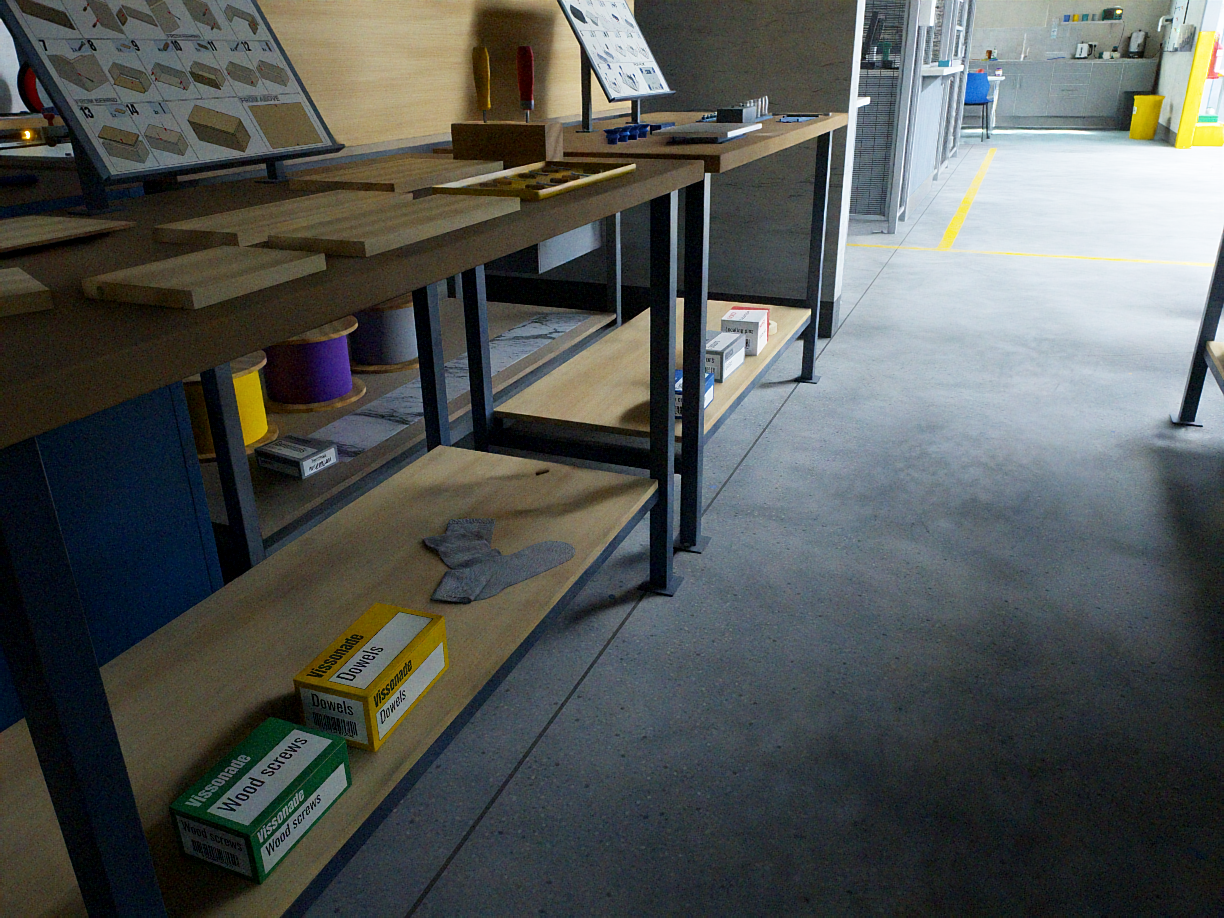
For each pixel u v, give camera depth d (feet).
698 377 6.616
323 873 3.378
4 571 2.056
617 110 10.039
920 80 19.674
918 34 18.921
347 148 6.143
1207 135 35.037
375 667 3.920
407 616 4.276
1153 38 43.780
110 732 2.341
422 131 6.874
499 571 5.162
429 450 6.982
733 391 7.901
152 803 3.604
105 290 2.502
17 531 2.037
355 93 6.139
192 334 2.237
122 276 2.553
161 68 4.147
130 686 4.287
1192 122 34.225
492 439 7.552
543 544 5.455
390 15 6.355
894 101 18.537
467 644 4.549
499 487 6.210
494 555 5.293
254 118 4.509
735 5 11.336
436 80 6.945
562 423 7.371
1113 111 43.900
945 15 23.887
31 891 3.229
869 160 19.121
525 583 5.068
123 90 3.937
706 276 6.418
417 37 6.662
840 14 10.922
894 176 18.969
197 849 3.303
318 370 8.198
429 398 6.803
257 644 4.579
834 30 11.008
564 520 5.751
